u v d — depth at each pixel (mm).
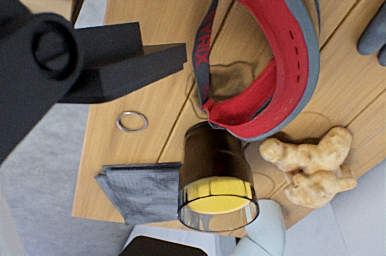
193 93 341
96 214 547
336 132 374
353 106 363
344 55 309
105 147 408
